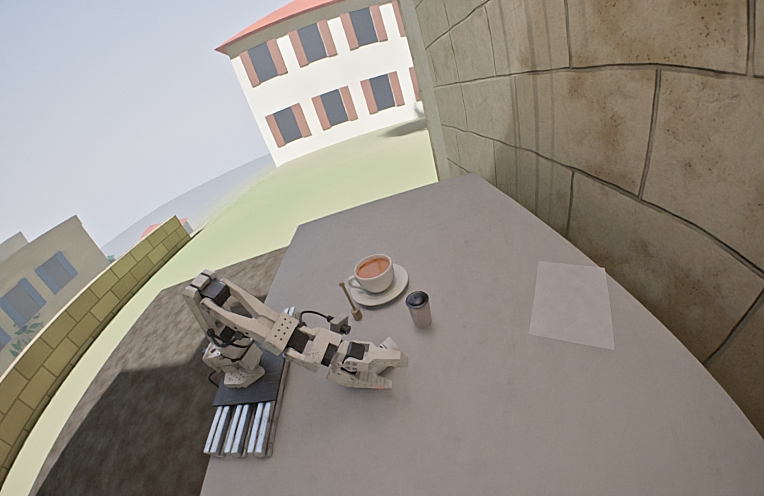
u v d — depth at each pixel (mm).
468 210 809
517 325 420
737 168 210
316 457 323
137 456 985
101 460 953
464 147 1484
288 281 762
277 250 2770
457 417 326
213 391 1330
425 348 442
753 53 123
